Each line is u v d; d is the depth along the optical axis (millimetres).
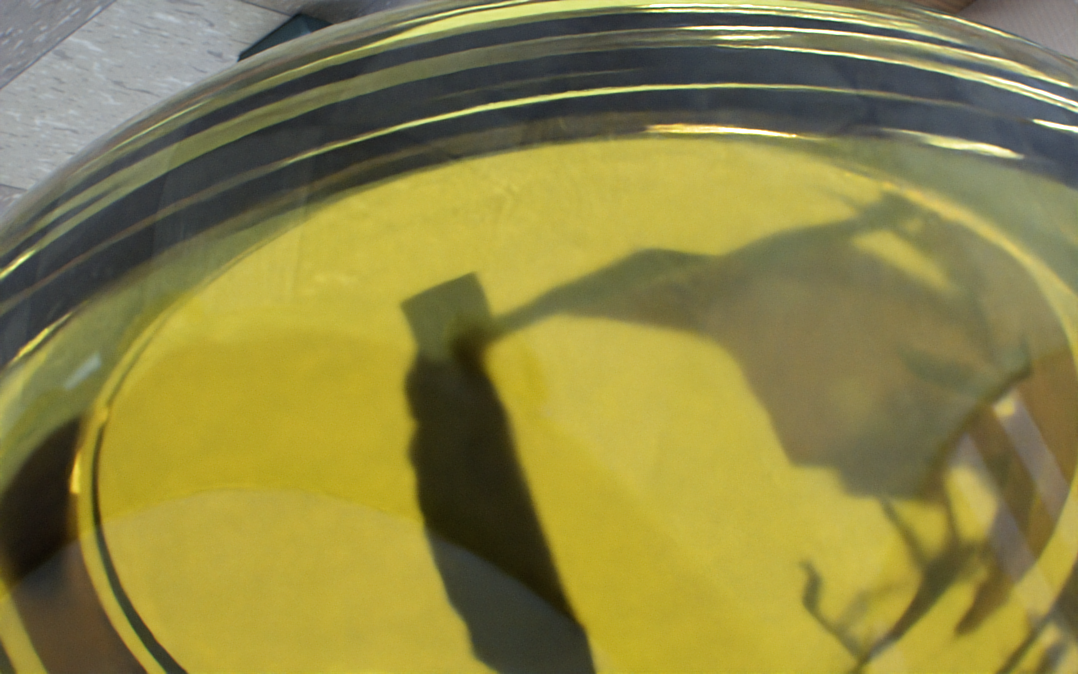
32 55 1825
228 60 1884
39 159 1934
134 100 1899
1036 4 1623
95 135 1924
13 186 1955
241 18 1846
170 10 1819
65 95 1874
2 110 1871
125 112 1909
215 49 1870
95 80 1867
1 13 1777
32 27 1798
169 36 1844
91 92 1878
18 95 1861
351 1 1859
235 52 1878
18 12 1781
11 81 1845
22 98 1865
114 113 1907
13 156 1923
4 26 1790
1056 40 1610
